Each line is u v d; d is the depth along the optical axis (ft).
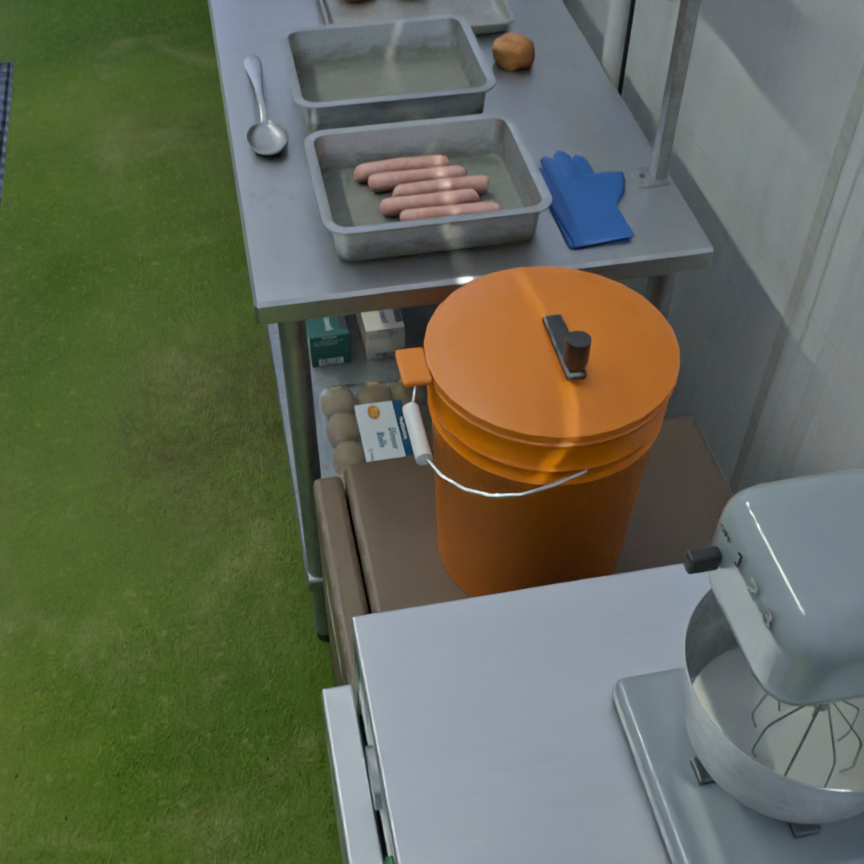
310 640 7.172
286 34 6.142
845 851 3.073
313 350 7.759
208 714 6.806
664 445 5.683
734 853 3.067
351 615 5.039
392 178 5.417
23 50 12.398
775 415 6.054
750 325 6.235
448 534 4.872
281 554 7.644
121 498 7.977
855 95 4.864
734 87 6.050
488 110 6.021
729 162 6.232
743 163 6.058
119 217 10.287
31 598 7.381
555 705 3.485
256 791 6.468
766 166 5.794
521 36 6.267
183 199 10.490
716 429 6.922
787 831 3.111
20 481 8.080
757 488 2.580
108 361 8.943
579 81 6.236
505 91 6.157
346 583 5.160
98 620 7.266
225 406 8.618
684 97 6.663
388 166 5.484
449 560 5.015
